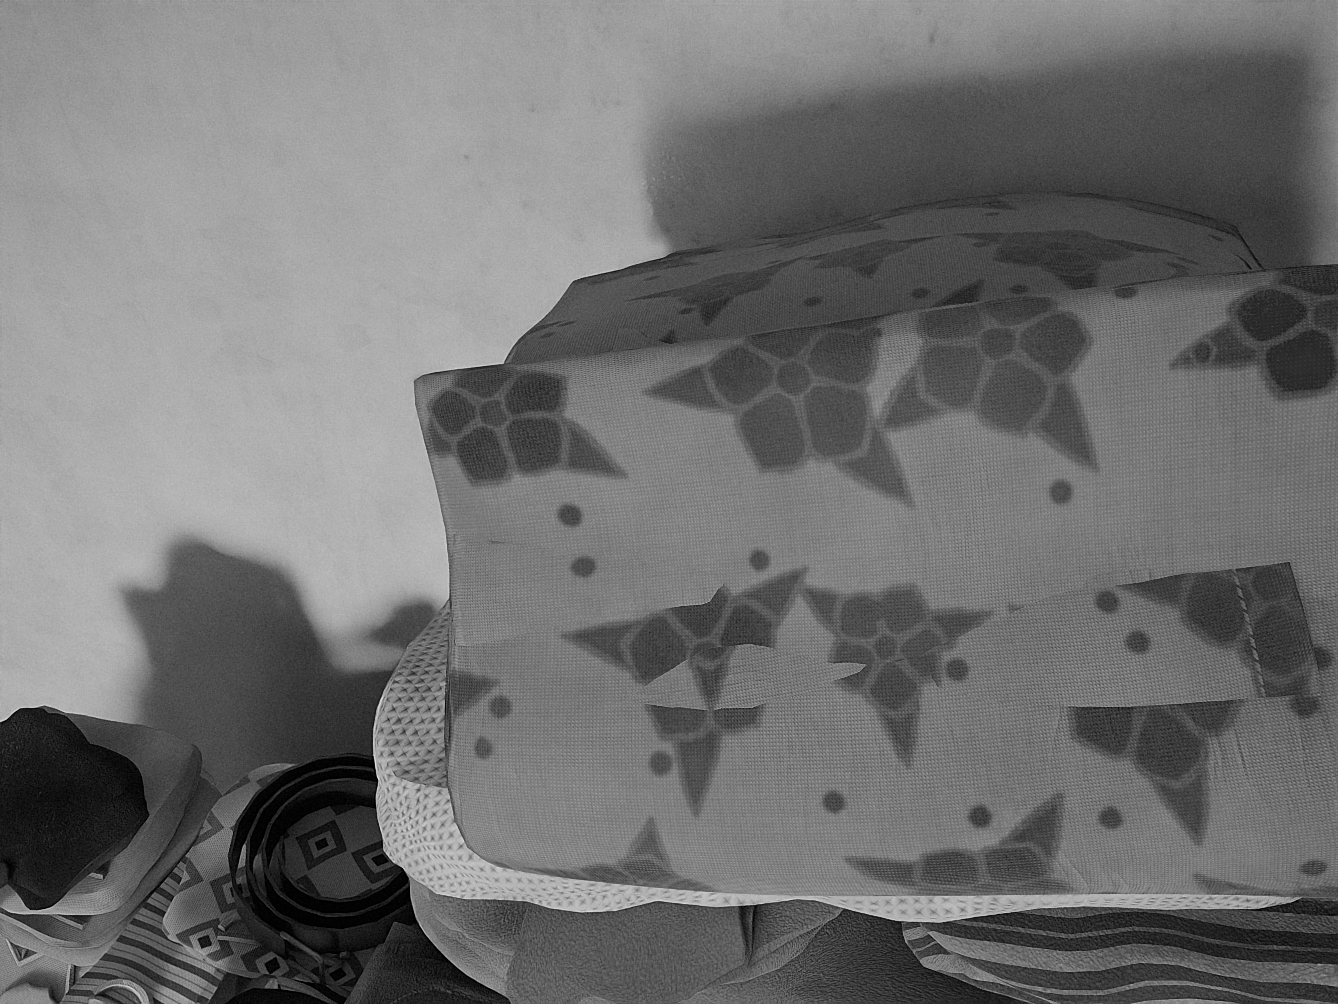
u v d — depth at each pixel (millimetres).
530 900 543
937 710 403
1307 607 402
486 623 454
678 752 421
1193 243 568
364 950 825
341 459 992
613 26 718
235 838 834
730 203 765
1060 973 476
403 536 1026
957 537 411
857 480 416
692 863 420
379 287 878
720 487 432
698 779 417
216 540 1096
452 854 528
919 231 578
